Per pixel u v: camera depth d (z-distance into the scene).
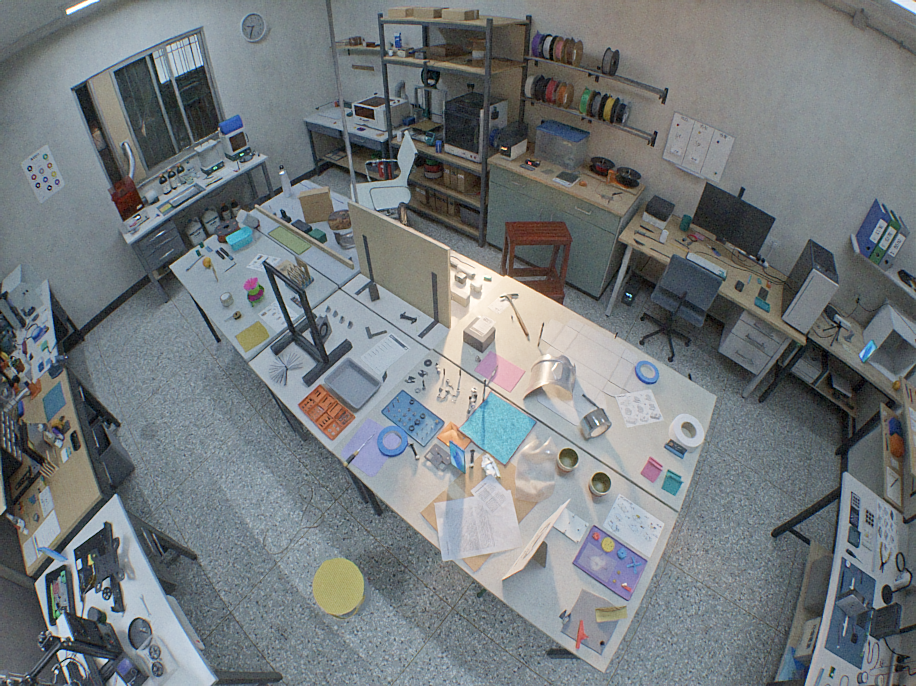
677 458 1.488
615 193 2.662
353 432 1.588
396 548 2.012
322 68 3.958
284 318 1.844
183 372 2.743
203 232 3.539
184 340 2.956
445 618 1.783
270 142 3.951
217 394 2.622
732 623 1.629
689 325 3.044
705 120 2.200
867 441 1.888
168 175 3.080
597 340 1.892
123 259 3.111
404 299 2.084
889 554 1.069
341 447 1.544
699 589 1.783
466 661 1.647
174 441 2.364
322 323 1.848
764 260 2.371
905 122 1.167
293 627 1.715
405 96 3.821
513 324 1.961
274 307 2.052
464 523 1.354
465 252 3.604
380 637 1.715
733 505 2.072
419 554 1.994
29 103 1.656
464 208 3.574
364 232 1.953
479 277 2.214
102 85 2.174
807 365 2.256
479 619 1.779
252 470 2.269
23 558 1.064
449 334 1.920
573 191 2.673
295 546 1.992
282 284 2.171
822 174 1.798
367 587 1.779
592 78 2.559
